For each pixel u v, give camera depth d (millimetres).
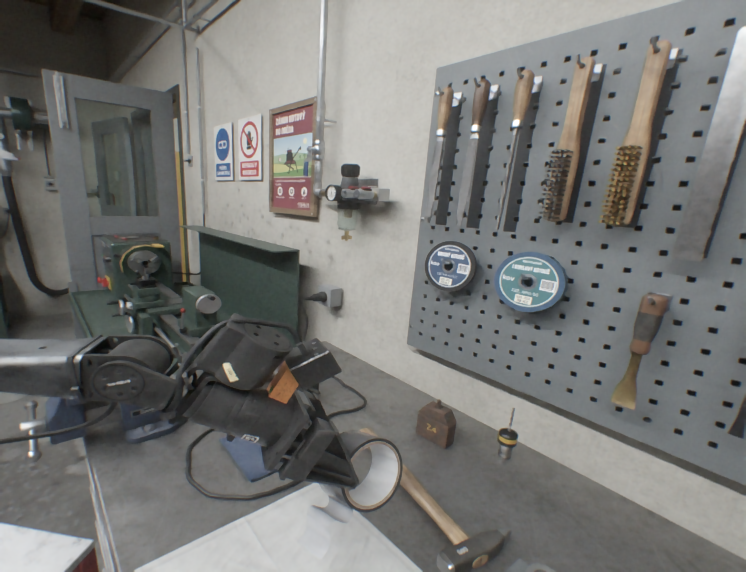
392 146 978
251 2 1418
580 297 653
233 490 633
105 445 729
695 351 546
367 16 987
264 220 1556
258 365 373
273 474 673
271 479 661
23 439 474
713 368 534
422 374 999
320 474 415
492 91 722
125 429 752
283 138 1333
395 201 995
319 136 1105
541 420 768
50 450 1821
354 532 563
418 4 865
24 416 2076
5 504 1504
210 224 2022
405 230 981
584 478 698
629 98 567
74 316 2119
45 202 3476
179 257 2398
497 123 726
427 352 977
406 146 943
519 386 760
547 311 699
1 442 461
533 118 675
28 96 3235
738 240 499
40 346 374
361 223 1107
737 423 490
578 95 584
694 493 594
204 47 1792
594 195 618
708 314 531
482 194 768
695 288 538
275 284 1371
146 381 358
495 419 849
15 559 556
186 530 555
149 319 1353
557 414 742
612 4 595
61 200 1966
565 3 643
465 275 780
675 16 518
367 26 992
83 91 1913
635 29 552
